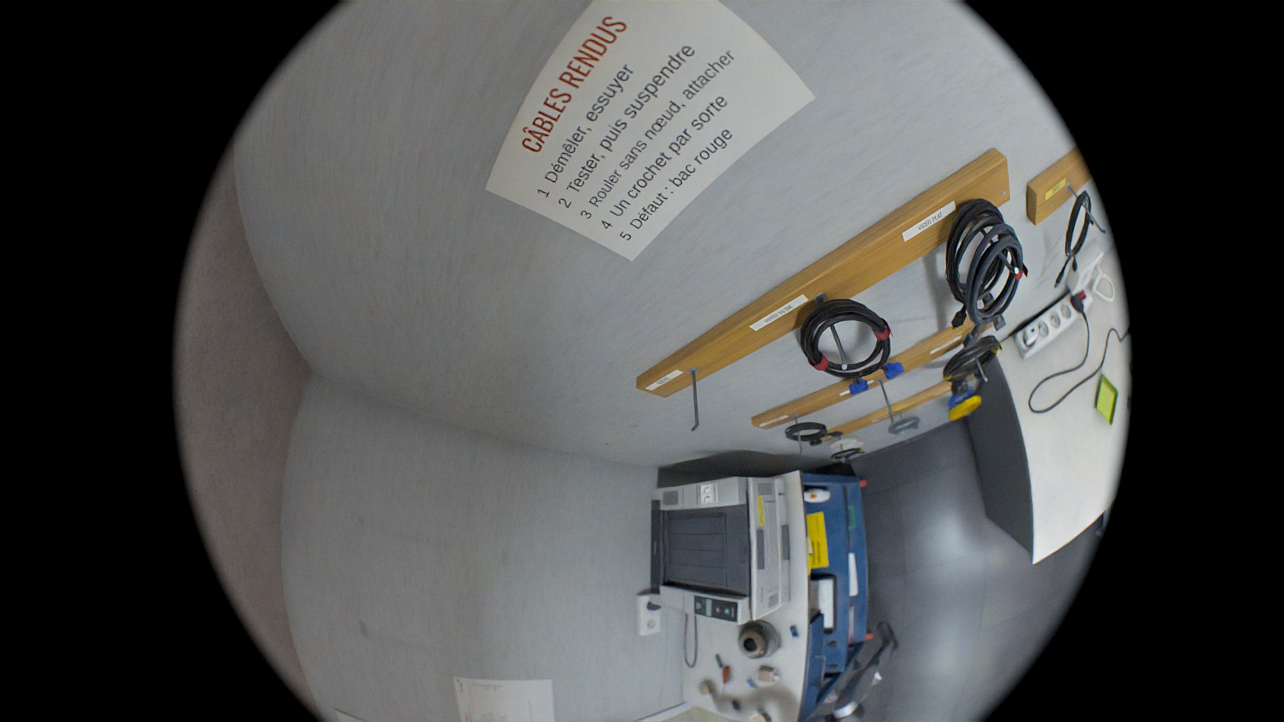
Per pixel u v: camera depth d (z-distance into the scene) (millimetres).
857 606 863
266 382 230
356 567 362
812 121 140
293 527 261
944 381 494
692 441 795
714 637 723
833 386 492
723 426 688
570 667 577
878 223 200
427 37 61
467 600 526
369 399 562
